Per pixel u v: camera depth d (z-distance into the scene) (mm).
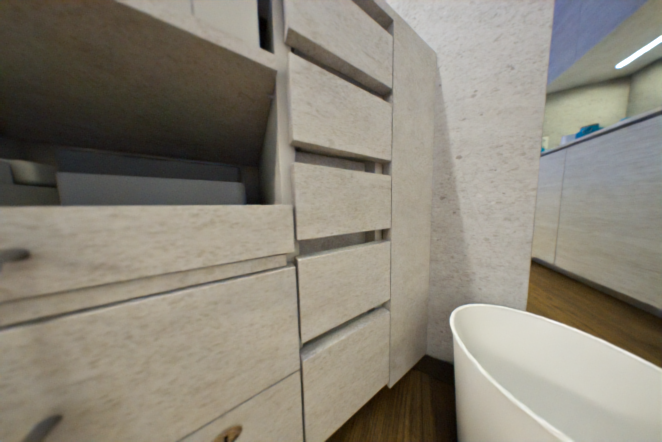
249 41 149
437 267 322
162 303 117
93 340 101
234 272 144
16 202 156
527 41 240
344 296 211
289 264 178
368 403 299
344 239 262
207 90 178
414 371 355
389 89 237
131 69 150
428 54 280
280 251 161
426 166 299
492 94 263
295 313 174
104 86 170
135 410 113
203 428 136
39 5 102
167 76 158
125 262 106
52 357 93
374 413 285
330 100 181
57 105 201
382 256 247
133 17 109
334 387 211
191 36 121
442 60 290
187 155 402
